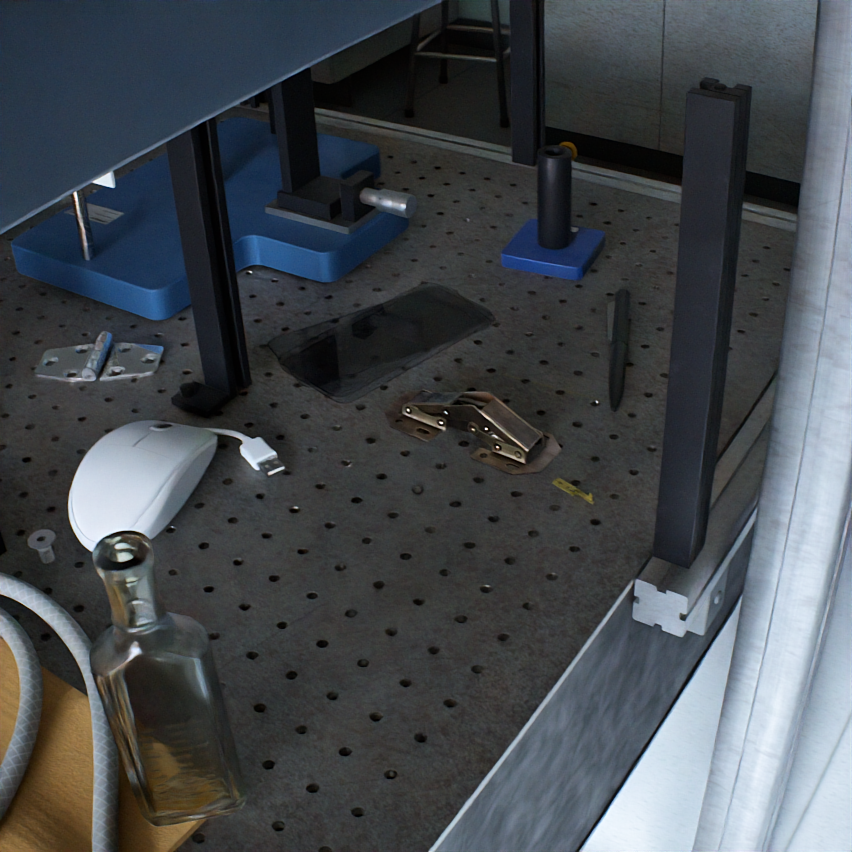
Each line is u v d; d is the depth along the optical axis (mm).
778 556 623
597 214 969
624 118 2998
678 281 543
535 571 635
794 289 540
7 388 806
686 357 562
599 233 918
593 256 898
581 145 3205
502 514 674
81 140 102
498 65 3320
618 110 2996
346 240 886
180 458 676
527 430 713
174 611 621
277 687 575
